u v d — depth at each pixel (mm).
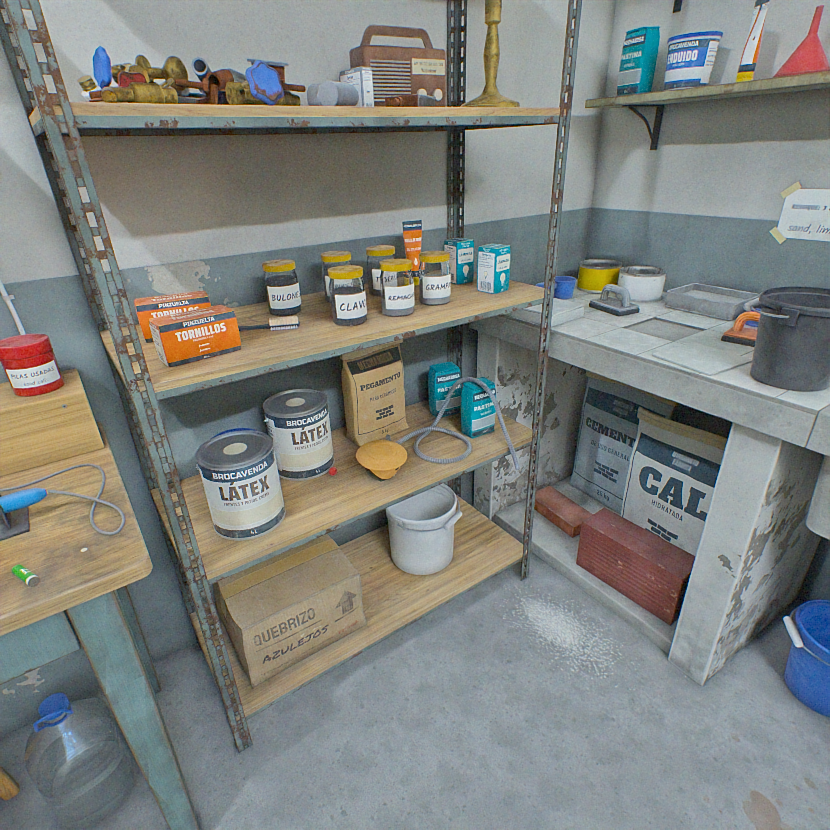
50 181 1021
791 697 1397
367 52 1102
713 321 1461
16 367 996
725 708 1374
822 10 1184
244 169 1209
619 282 1690
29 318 1082
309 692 1447
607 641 1562
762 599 1456
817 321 976
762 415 1058
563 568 1789
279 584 1370
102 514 898
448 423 1618
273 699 1315
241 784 1247
